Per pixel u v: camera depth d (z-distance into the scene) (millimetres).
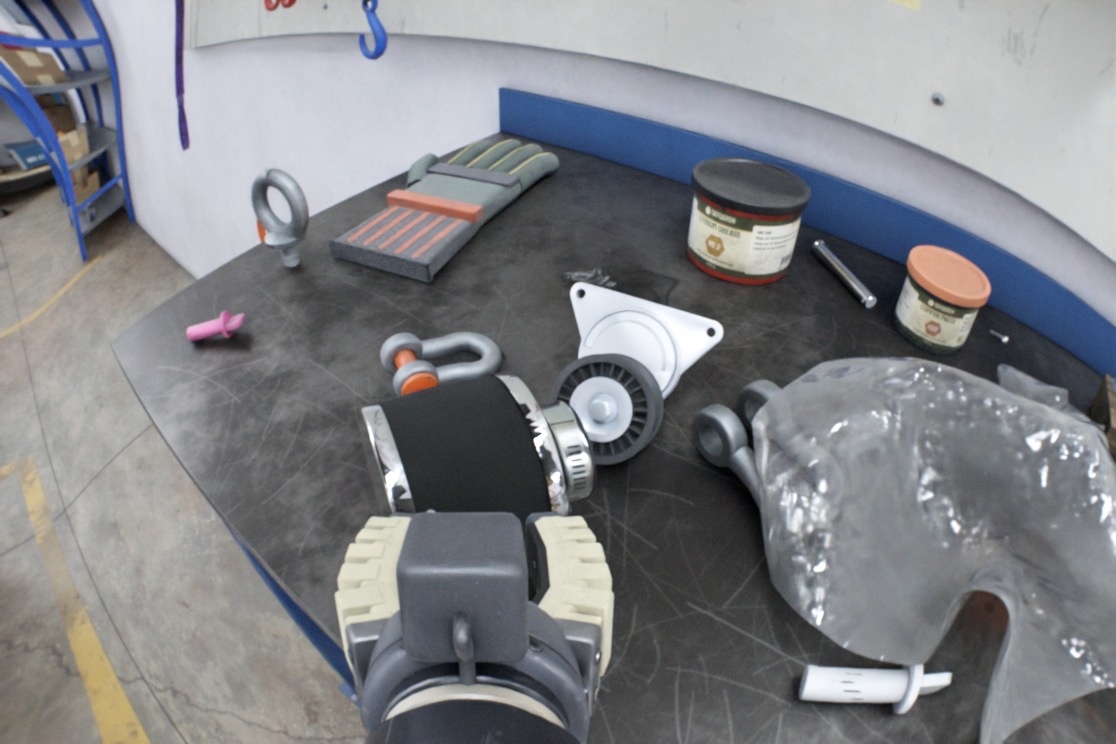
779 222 462
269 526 304
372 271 498
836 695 229
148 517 1217
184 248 1976
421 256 487
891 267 538
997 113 373
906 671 227
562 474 251
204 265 1882
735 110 576
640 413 331
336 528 308
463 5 635
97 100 2380
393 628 122
